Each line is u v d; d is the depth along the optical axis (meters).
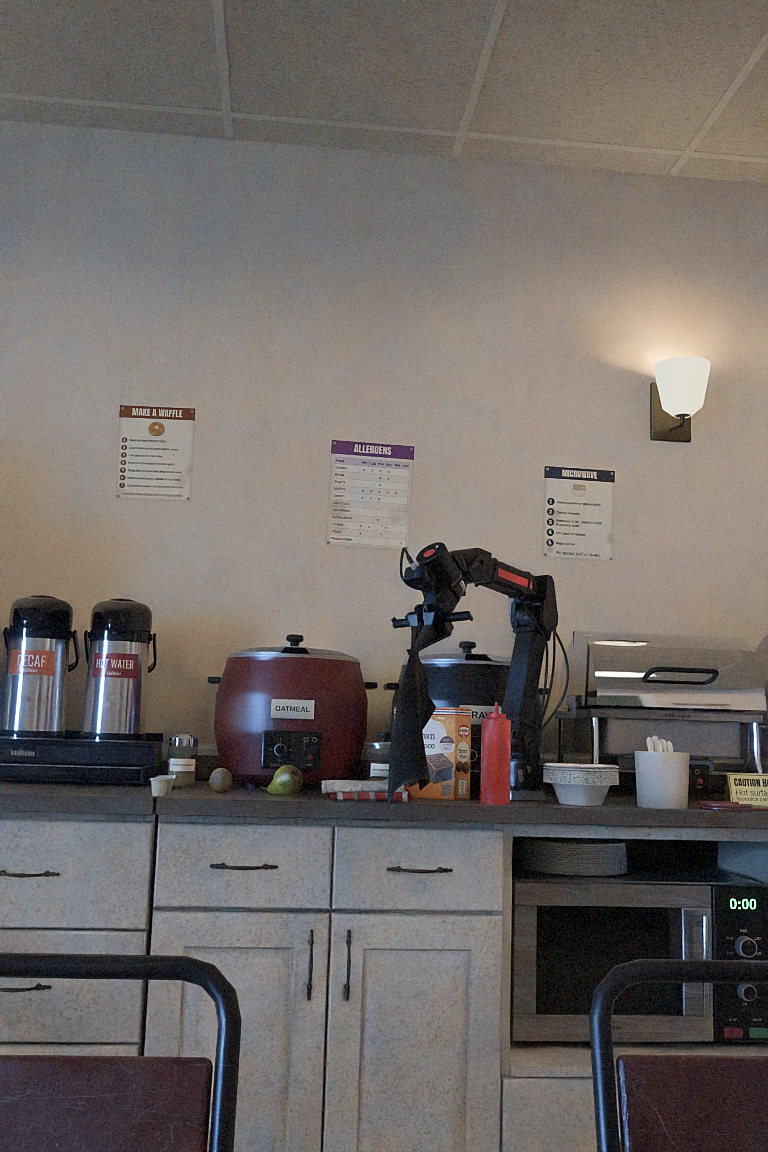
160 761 2.446
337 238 2.781
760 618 2.742
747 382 2.838
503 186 2.852
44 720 2.301
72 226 2.714
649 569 2.732
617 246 2.859
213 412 2.678
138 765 2.454
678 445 2.791
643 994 2.024
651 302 2.844
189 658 2.580
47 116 2.714
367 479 2.689
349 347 2.740
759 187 2.929
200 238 2.743
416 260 2.794
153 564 2.605
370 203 2.806
